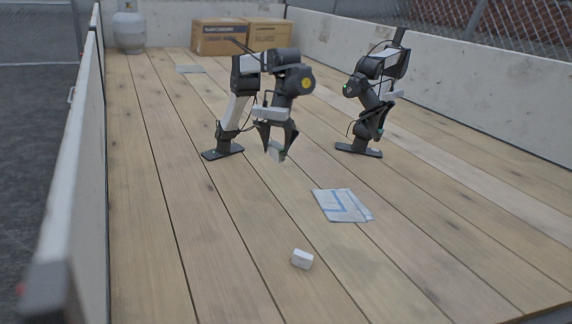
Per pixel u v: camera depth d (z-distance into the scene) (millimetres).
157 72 2389
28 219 2210
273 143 880
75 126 614
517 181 1247
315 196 1100
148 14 3011
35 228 2136
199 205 1043
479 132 1651
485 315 735
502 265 868
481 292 790
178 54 2938
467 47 1670
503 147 1505
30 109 3897
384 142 1502
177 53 2973
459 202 1112
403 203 1094
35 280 287
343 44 2558
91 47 1231
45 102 4116
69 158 510
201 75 2366
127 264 824
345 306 741
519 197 1152
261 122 823
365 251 895
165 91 2019
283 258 860
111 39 3042
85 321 361
